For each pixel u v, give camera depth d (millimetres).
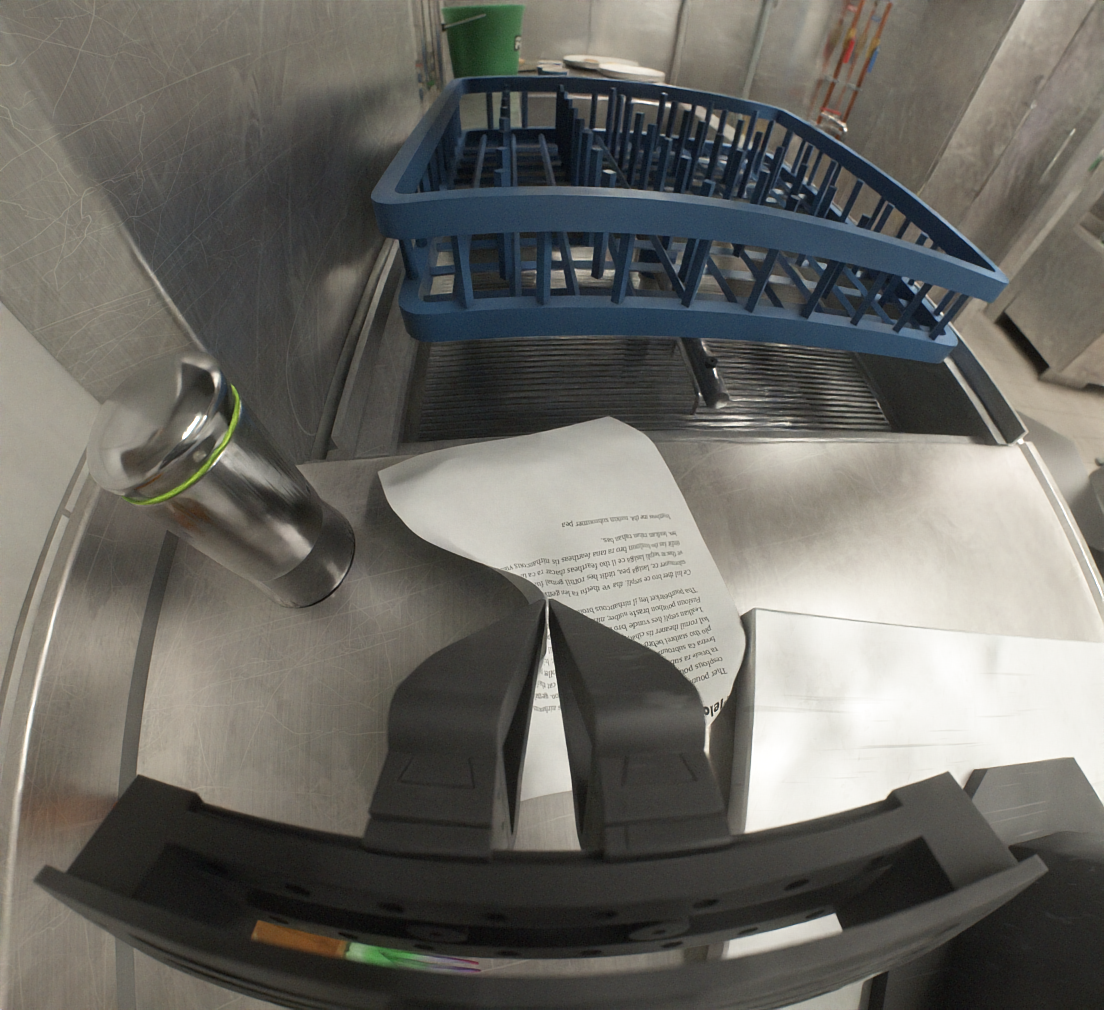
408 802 55
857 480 237
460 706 66
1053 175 857
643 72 922
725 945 113
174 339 134
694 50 1030
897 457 250
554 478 189
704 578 197
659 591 189
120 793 125
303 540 155
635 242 333
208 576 187
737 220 207
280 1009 96
